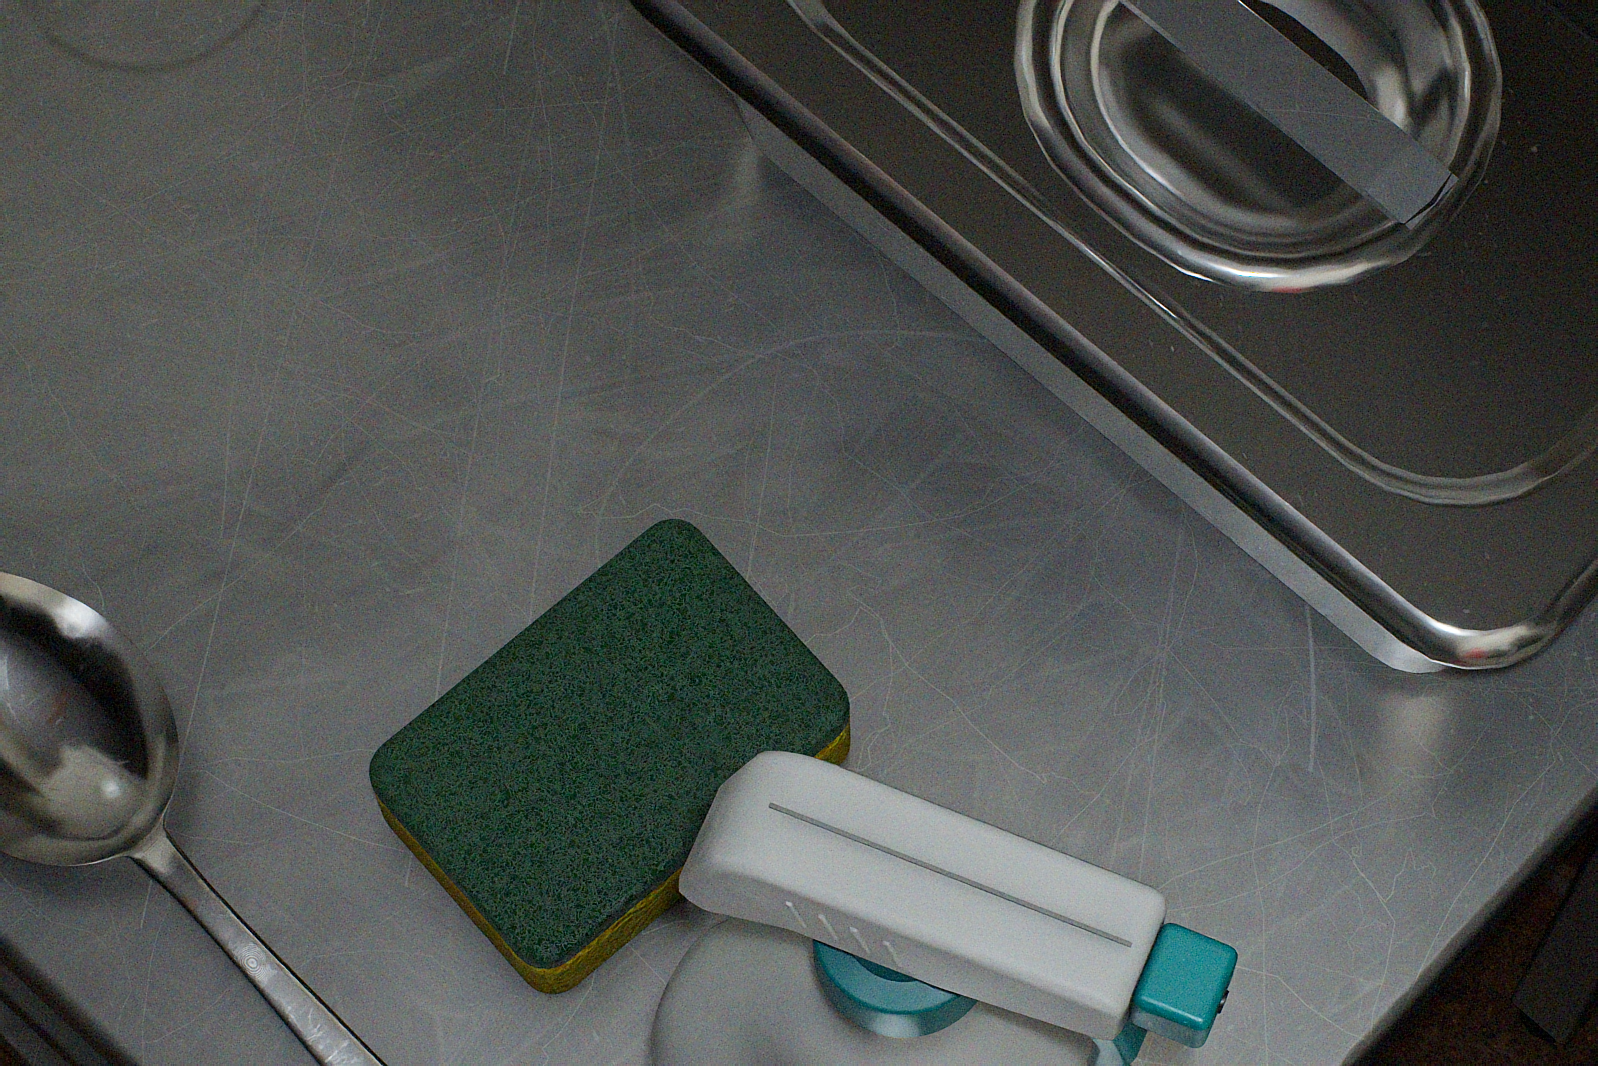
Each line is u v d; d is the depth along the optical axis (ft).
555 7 3.662
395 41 3.653
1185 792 3.465
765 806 2.558
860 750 3.475
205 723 3.482
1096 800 3.463
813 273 3.593
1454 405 3.220
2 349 3.574
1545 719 3.482
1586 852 6.306
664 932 3.432
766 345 3.575
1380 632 3.378
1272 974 3.422
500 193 3.613
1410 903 3.439
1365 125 3.270
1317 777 3.468
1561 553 3.159
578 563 3.520
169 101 3.637
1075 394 3.471
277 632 3.504
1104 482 3.540
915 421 3.555
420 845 3.363
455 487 3.539
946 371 3.568
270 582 3.516
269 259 3.597
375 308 3.584
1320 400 3.221
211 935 3.364
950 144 3.252
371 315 3.582
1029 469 3.543
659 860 3.340
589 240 3.601
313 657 3.498
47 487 3.539
